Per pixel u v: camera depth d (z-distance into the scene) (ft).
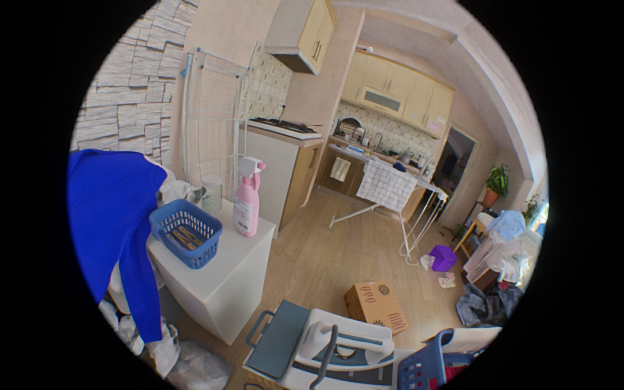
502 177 4.597
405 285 4.043
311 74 4.796
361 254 5.107
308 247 4.865
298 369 0.752
